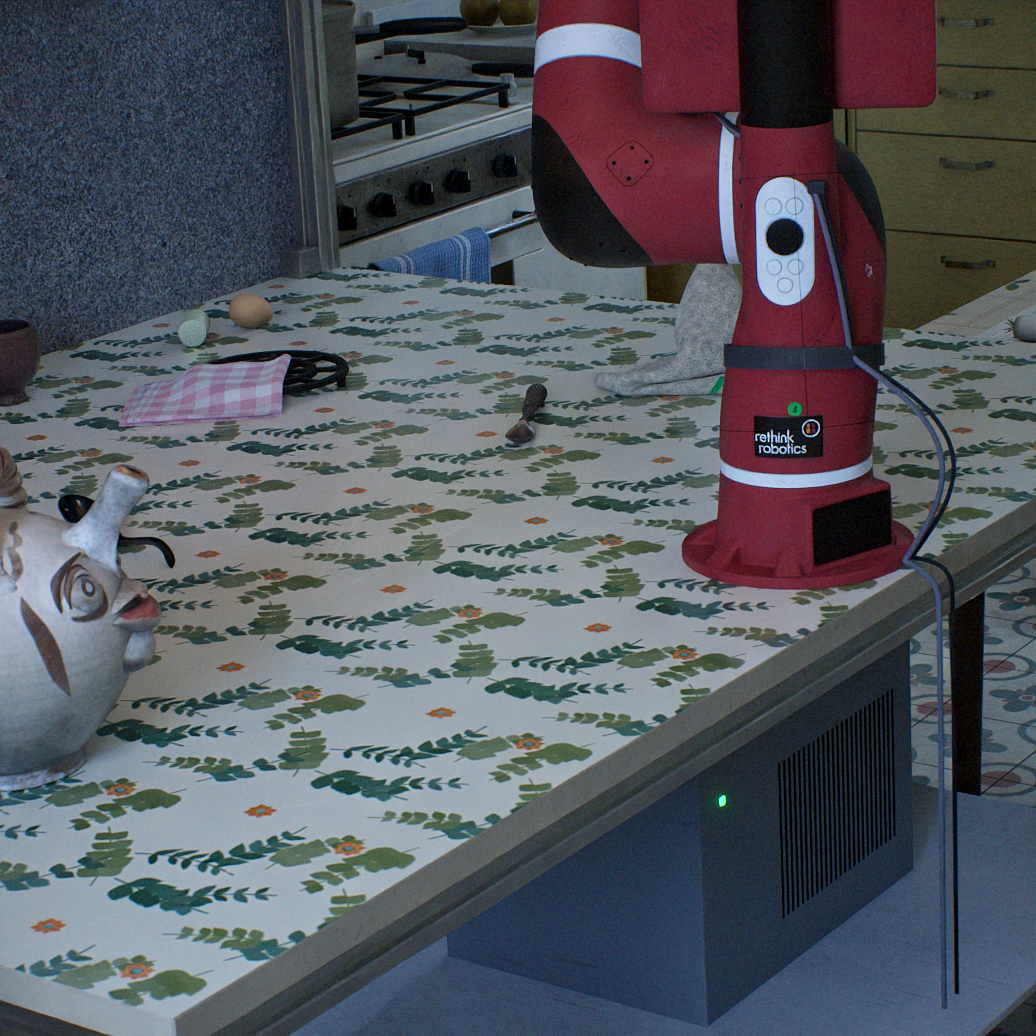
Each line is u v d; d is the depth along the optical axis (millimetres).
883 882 3263
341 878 2034
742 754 2971
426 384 3288
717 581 2590
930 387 3159
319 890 2017
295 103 3807
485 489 2892
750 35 2493
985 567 2748
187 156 3675
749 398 2566
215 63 3694
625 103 2643
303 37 3767
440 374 3326
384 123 4396
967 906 3222
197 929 1968
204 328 3505
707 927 2959
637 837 2971
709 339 3184
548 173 2636
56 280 3516
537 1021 3020
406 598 2592
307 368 3313
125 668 2209
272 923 1971
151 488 2959
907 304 5993
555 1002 3058
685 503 2813
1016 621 4750
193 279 3714
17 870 2077
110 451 3097
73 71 3493
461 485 2910
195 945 1945
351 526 2802
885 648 2586
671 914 2972
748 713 2423
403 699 2356
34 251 3480
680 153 2595
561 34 2667
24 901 2027
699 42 2548
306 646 2488
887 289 6011
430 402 3214
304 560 2711
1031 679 4501
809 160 2511
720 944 2985
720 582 2587
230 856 2080
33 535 2186
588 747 2238
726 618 2497
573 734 2264
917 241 5940
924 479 2844
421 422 3138
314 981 1977
